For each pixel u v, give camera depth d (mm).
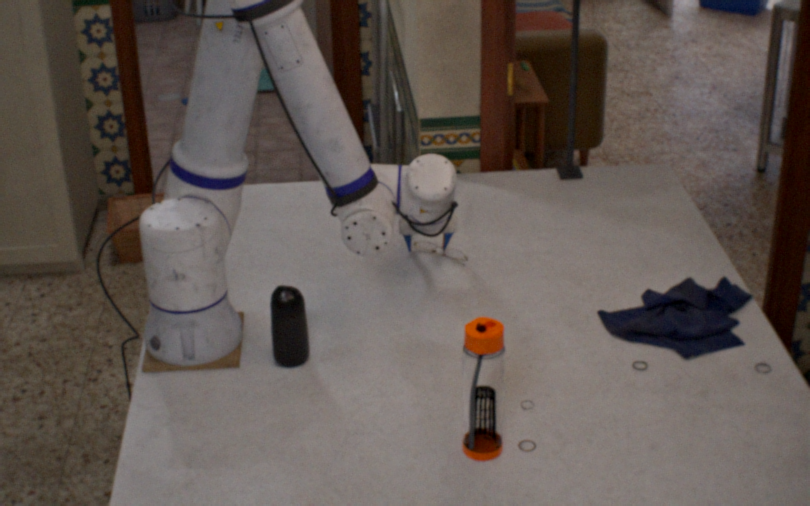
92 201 4684
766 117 4896
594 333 2400
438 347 2373
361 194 2220
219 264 2292
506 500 1959
